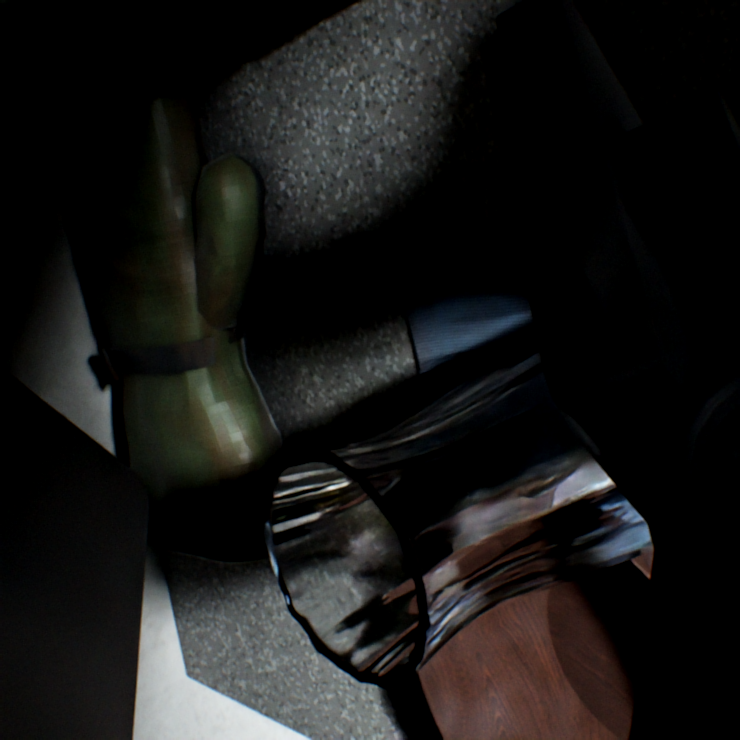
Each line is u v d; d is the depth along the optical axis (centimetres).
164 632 90.4
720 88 45.9
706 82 46.2
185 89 67.5
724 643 6.2
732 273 8.2
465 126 55.8
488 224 56.2
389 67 58.3
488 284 57.3
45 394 83.0
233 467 69.6
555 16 9.3
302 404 71.1
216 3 66.6
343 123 61.8
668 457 6.9
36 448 12.3
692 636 6.3
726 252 8.3
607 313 7.4
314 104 63.0
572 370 7.3
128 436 75.0
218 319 68.9
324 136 63.1
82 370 84.5
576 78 8.8
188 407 70.0
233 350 70.7
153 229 67.7
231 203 65.4
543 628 60.5
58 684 11.3
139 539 13.2
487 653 60.9
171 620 90.7
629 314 7.3
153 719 90.5
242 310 70.1
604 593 57.0
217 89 68.7
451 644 60.7
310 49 62.1
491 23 53.0
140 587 12.9
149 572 89.2
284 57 63.7
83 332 84.3
